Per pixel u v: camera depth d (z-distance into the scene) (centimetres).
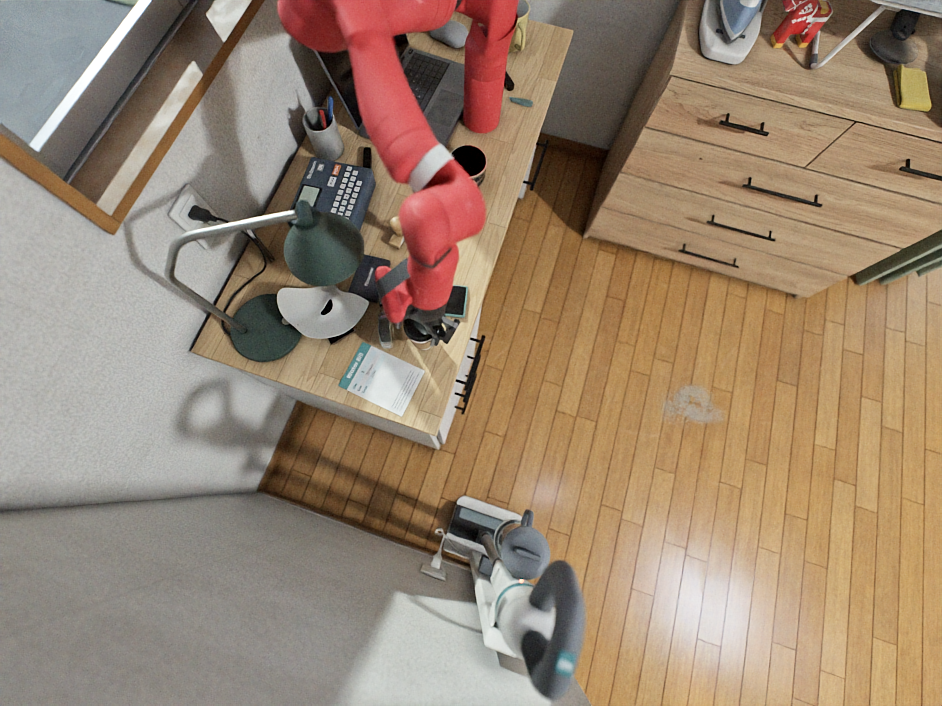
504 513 143.9
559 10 137.2
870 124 99.3
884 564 140.6
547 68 110.8
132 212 67.4
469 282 93.1
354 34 46.9
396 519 144.4
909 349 162.2
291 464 149.5
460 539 141.5
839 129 102.0
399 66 49.6
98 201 63.9
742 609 136.8
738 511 145.4
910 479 148.4
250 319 88.4
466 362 122.4
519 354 161.3
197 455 103.8
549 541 142.5
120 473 81.8
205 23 74.5
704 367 160.0
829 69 100.4
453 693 54.9
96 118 66.3
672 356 161.2
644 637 134.5
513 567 69.9
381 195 99.5
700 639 134.3
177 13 73.8
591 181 183.9
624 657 132.9
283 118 96.1
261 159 93.1
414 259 53.9
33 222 54.6
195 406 97.3
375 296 90.2
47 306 59.4
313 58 99.9
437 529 140.3
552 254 173.6
